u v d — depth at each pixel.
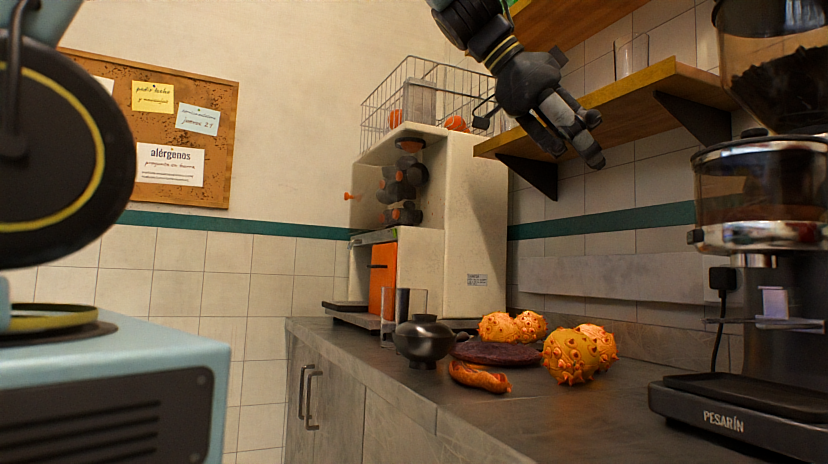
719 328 0.764
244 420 1.525
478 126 0.688
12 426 0.195
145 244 1.448
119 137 0.281
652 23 1.029
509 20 0.673
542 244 1.305
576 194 1.200
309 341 1.233
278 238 1.621
